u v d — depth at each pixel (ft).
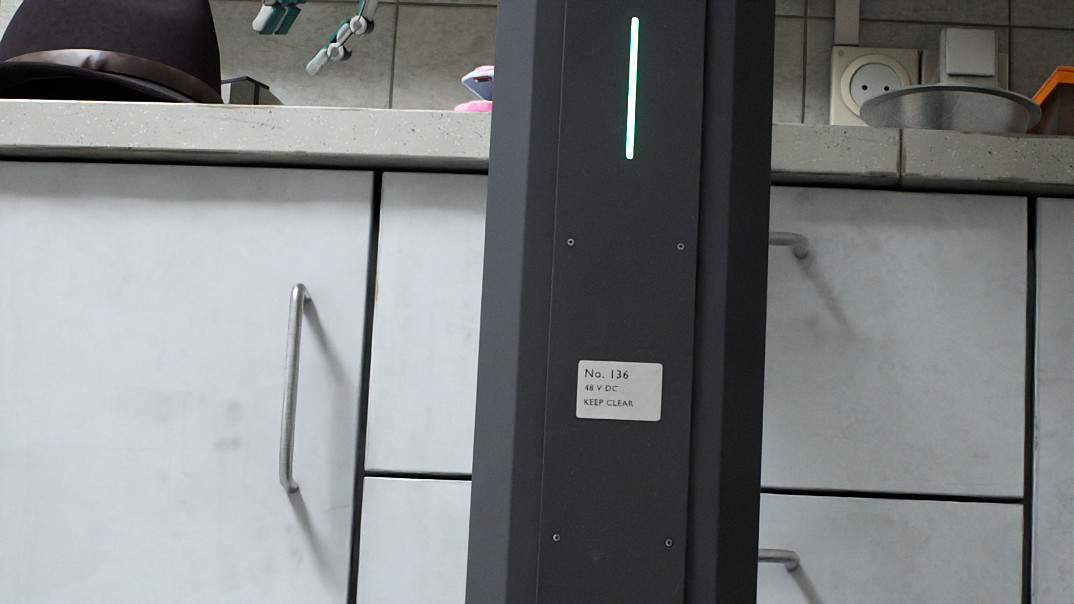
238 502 6.164
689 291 4.706
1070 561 6.044
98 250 6.285
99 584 6.148
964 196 6.202
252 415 6.197
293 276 6.249
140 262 6.274
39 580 6.156
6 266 6.290
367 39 8.337
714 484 4.653
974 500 6.573
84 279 6.274
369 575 6.120
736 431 4.694
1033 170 6.137
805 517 6.092
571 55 4.791
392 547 6.128
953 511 6.077
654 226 4.729
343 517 6.146
